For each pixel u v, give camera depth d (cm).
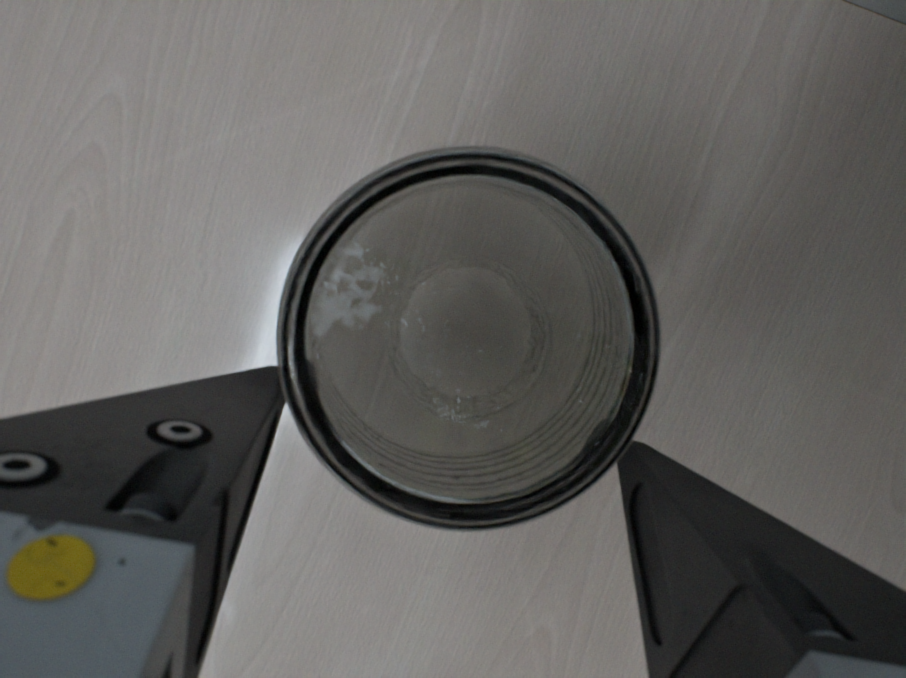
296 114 23.2
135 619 6.2
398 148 23.2
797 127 23.0
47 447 8.3
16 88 23.2
